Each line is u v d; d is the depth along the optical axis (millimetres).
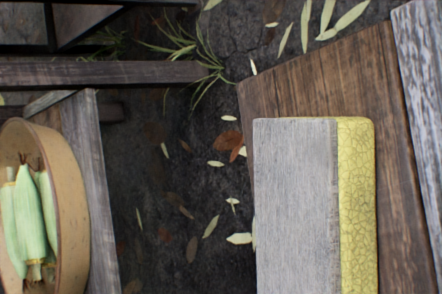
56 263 2111
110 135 2579
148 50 2390
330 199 465
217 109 2149
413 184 466
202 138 2206
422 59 456
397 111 471
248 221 2072
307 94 528
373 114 485
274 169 499
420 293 464
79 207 2005
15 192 2072
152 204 2411
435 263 455
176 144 2302
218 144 2149
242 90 578
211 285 2205
